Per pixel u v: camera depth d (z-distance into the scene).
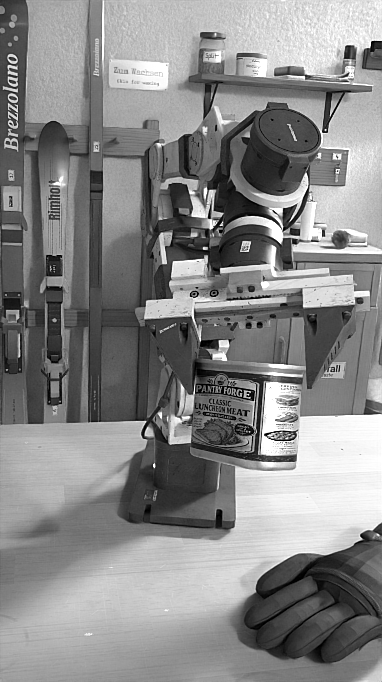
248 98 2.498
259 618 0.671
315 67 2.511
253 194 0.628
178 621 0.690
